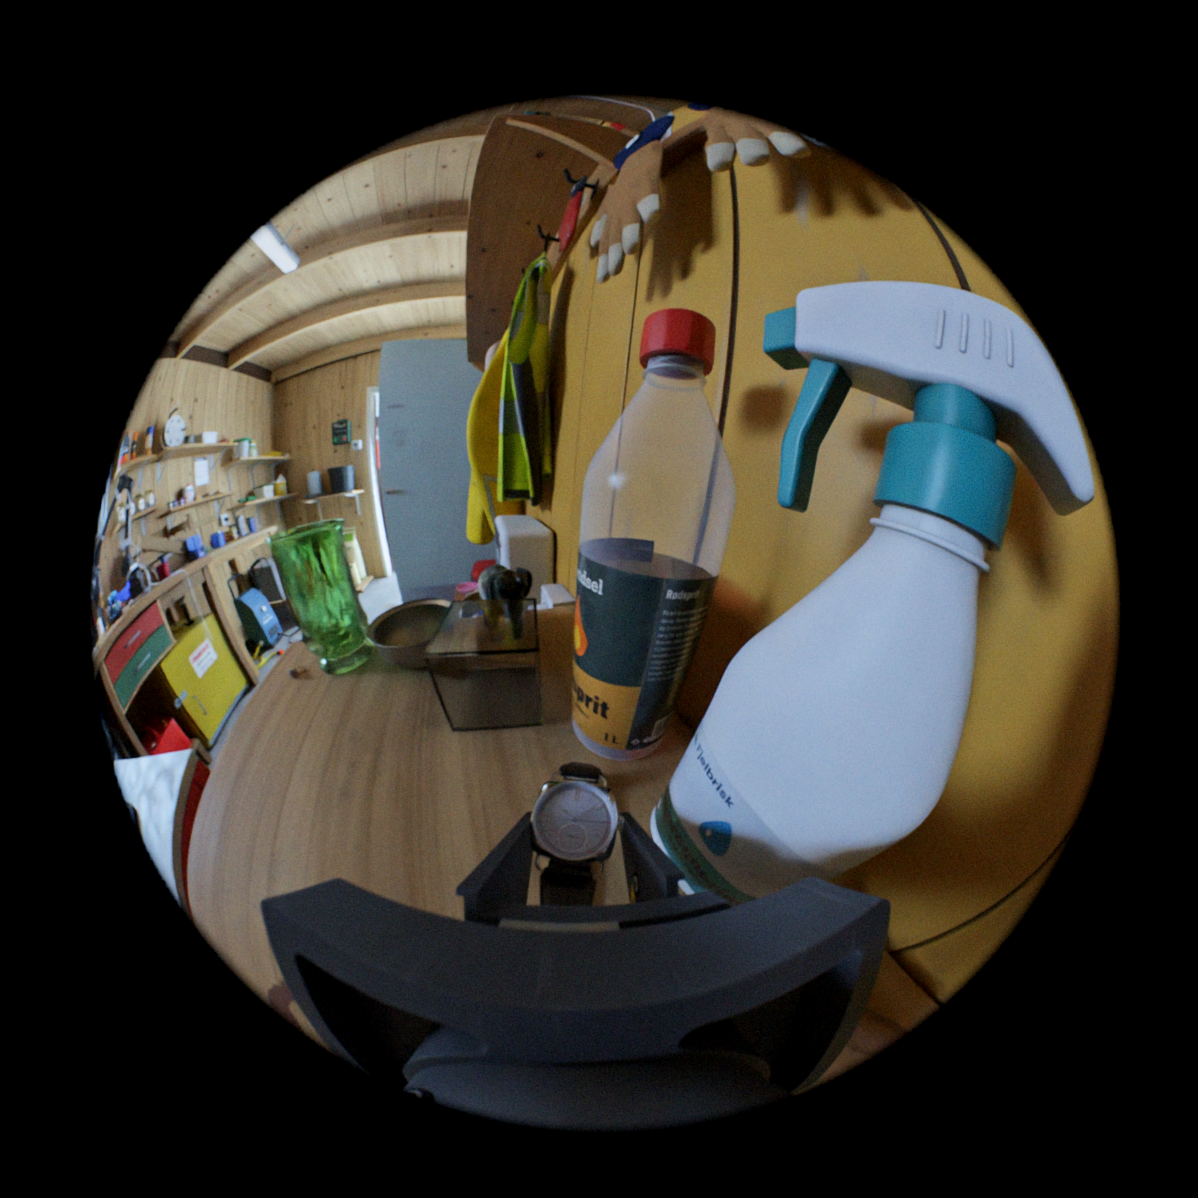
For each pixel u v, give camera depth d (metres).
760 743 0.060
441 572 1.756
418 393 1.132
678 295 0.132
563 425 0.416
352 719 0.160
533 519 0.616
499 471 0.507
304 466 1.516
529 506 0.772
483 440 0.655
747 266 0.077
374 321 1.028
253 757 0.090
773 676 0.060
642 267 0.150
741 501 0.144
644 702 0.142
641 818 0.138
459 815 0.123
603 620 0.125
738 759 0.067
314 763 0.116
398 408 1.120
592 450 0.322
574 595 0.459
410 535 1.535
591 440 0.320
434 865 0.093
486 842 0.113
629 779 0.163
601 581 0.118
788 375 0.094
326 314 0.605
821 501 0.100
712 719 0.084
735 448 0.139
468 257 0.324
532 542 0.498
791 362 0.053
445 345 1.042
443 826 0.115
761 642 0.070
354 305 0.692
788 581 0.125
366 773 0.127
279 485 1.308
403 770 0.138
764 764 0.059
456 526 1.662
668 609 0.114
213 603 0.549
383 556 2.374
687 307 0.130
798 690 0.053
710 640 0.186
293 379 1.007
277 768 0.096
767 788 0.057
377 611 1.835
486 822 0.124
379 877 0.076
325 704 0.162
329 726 0.146
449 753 0.160
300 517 1.701
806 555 0.113
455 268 0.806
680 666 0.137
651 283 0.150
